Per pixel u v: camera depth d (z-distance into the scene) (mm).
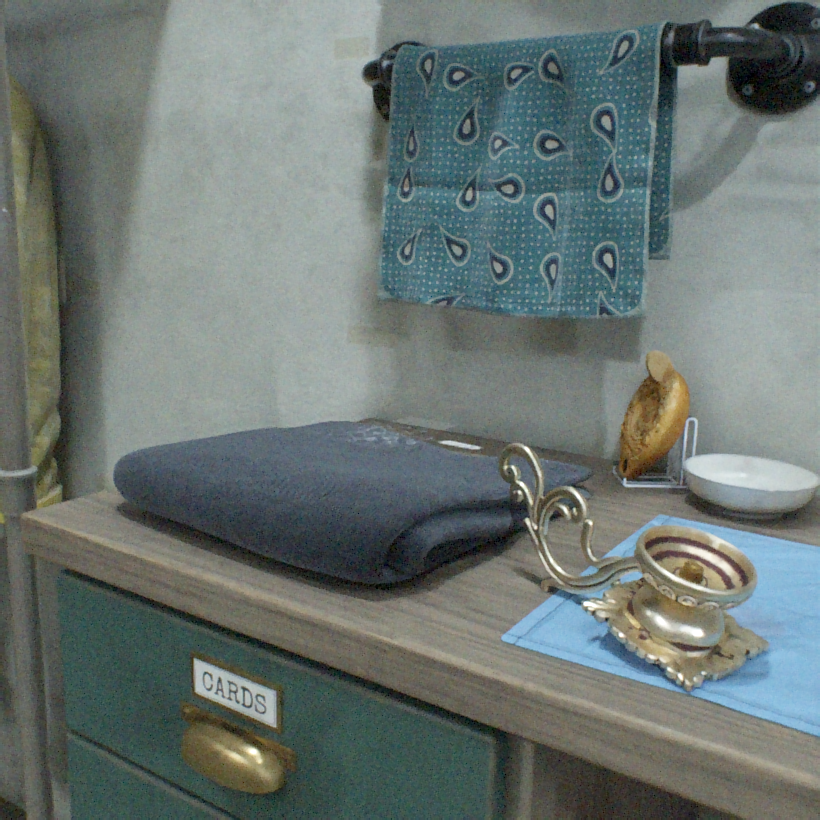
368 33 918
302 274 1018
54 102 1214
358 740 504
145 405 1207
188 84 1070
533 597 522
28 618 845
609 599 469
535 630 478
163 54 1085
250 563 562
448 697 451
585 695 414
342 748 512
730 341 765
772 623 494
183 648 578
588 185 704
